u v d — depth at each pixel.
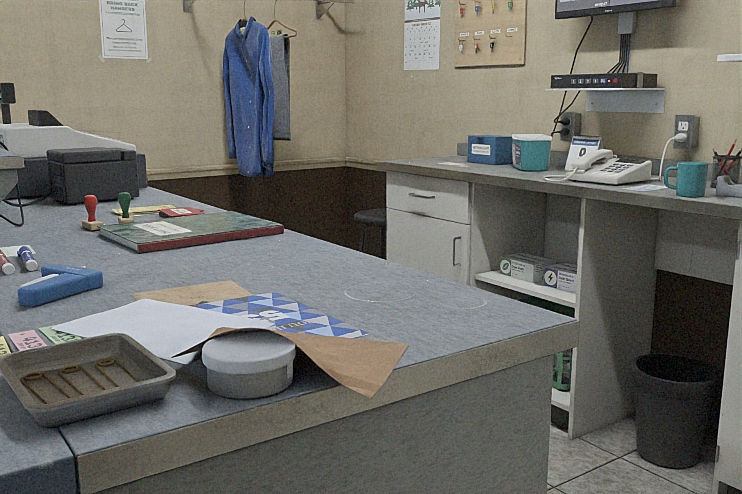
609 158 2.502
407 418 0.786
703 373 2.424
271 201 4.067
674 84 2.531
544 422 0.928
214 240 1.373
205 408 0.656
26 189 1.955
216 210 1.759
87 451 0.580
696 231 2.508
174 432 0.617
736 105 2.362
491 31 3.193
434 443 0.816
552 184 2.424
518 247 3.006
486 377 0.847
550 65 2.967
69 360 0.754
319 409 0.700
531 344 0.862
